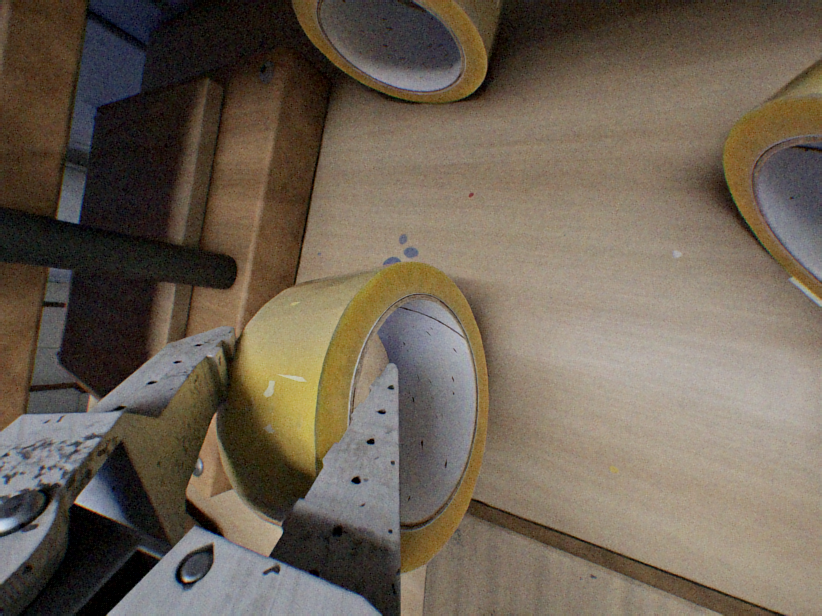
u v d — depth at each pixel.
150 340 0.295
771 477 0.139
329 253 0.276
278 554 0.053
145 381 0.089
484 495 0.198
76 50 0.199
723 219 0.152
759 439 0.141
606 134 0.178
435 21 0.220
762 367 0.142
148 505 0.073
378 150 0.256
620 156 0.174
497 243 0.204
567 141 0.188
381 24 0.219
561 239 0.186
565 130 0.189
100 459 0.059
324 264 0.278
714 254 0.153
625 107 0.174
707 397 0.151
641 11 0.174
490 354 0.202
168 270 0.224
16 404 0.205
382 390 0.093
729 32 0.155
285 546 0.055
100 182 0.381
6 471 0.054
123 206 0.344
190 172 0.279
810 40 0.142
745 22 0.153
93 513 0.056
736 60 0.153
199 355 0.101
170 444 0.081
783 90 0.089
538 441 0.185
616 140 0.175
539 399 0.186
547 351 0.186
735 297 0.148
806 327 0.137
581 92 0.186
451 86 0.208
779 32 0.147
